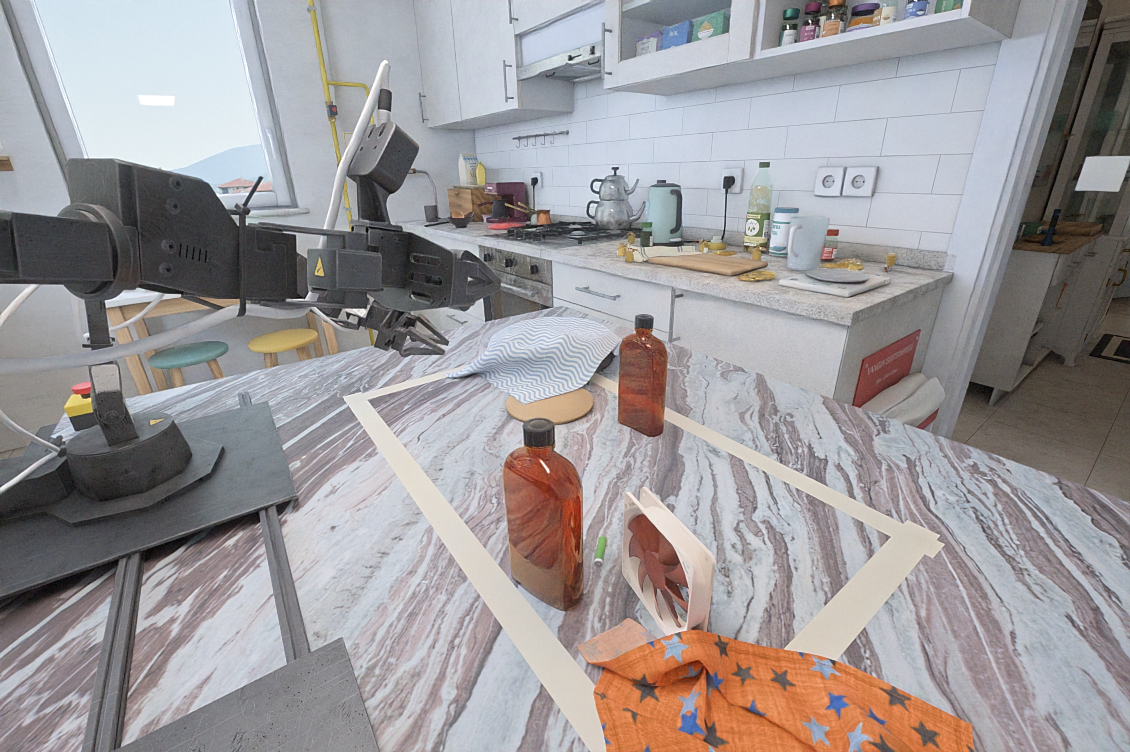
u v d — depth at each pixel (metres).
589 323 1.207
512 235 2.106
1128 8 2.769
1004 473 0.719
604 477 0.737
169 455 0.690
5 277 0.187
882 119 1.337
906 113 1.289
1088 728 0.389
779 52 1.231
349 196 2.837
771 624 0.492
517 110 2.247
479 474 0.752
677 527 0.460
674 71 1.473
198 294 0.262
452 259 0.355
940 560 0.565
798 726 0.390
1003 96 1.122
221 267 0.273
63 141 2.105
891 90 1.303
